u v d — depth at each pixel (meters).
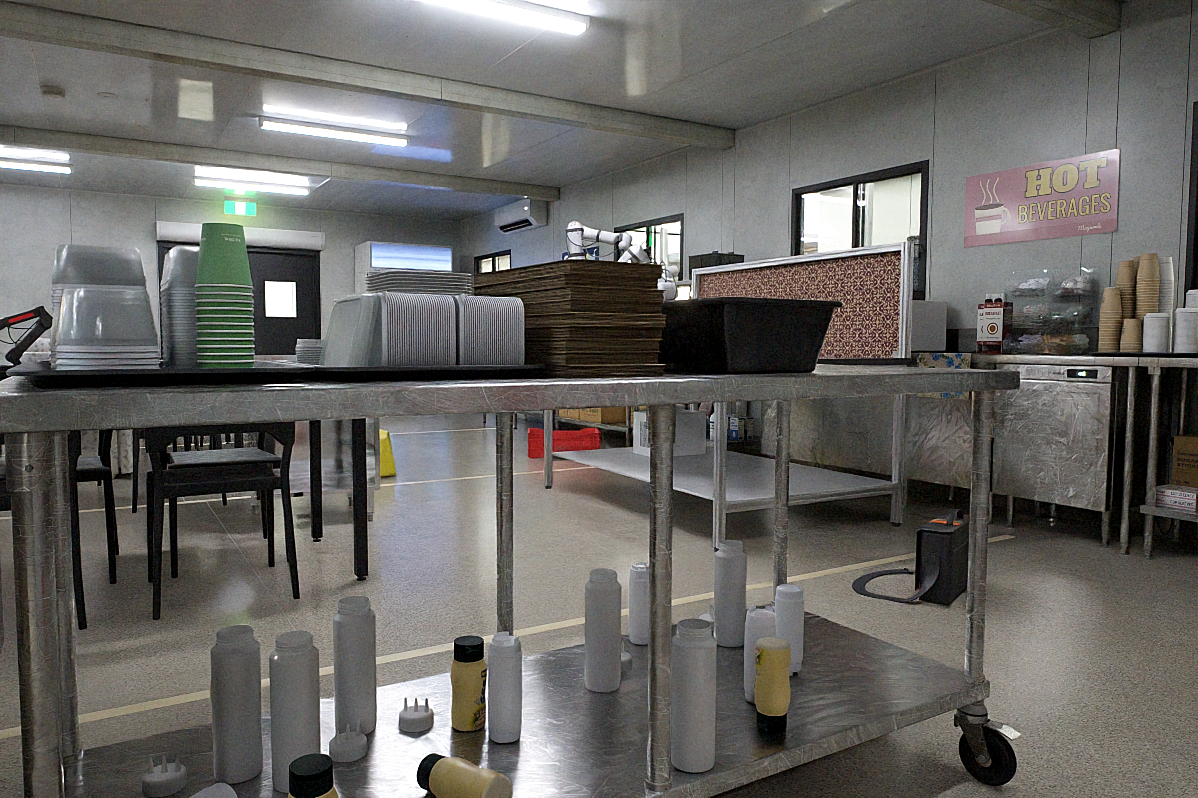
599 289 1.314
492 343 1.278
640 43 4.815
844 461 5.149
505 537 1.852
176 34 4.657
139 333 1.051
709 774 1.410
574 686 1.769
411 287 1.406
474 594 3.131
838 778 1.816
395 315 1.192
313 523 3.925
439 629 2.748
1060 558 3.686
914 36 4.688
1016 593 3.167
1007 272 4.792
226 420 0.955
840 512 4.674
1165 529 4.118
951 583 3.019
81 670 2.393
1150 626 2.801
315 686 1.361
